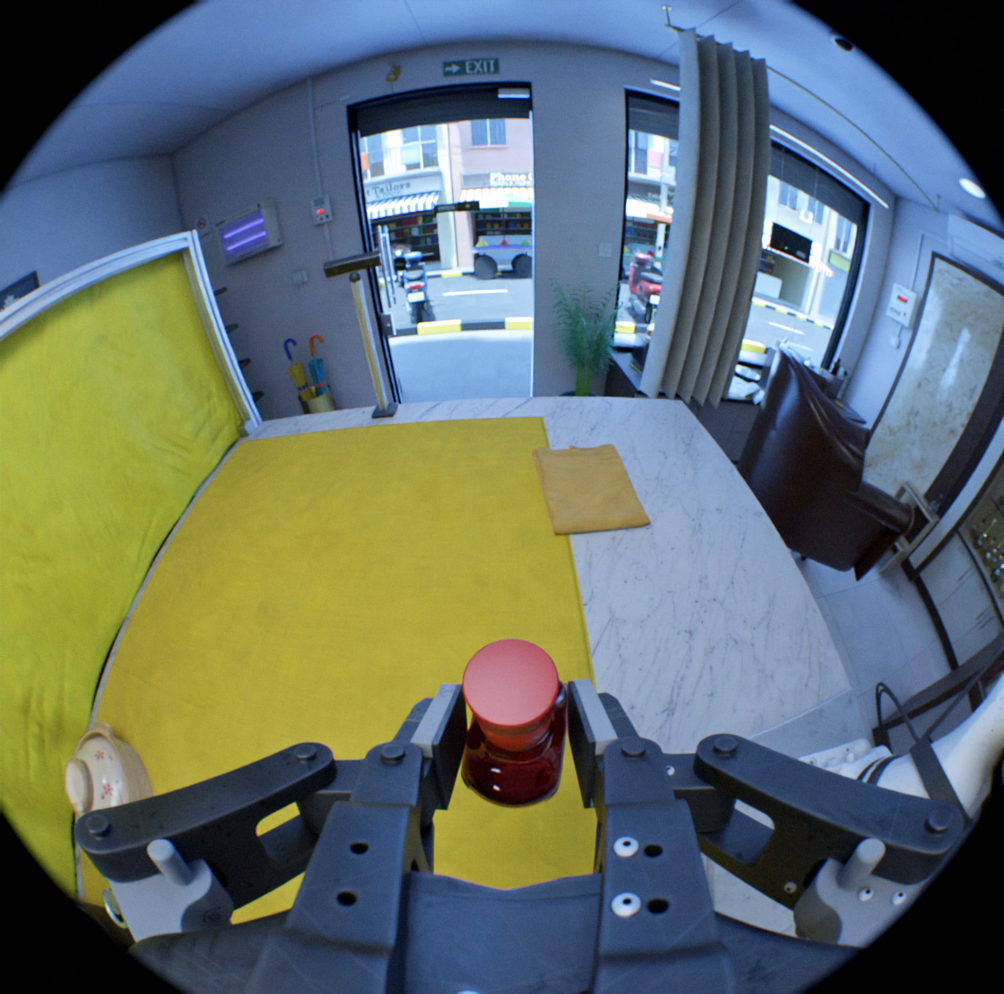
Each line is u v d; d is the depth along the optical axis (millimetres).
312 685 355
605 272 1621
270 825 215
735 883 135
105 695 265
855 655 941
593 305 1649
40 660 157
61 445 257
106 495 377
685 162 718
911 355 948
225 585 459
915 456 1074
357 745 306
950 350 583
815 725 243
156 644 362
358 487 623
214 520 573
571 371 2104
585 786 59
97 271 222
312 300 1712
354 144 1052
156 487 513
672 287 1108
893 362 1264
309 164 1083
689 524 523
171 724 275
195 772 236
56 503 249
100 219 484
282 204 1231
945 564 797
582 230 1453
